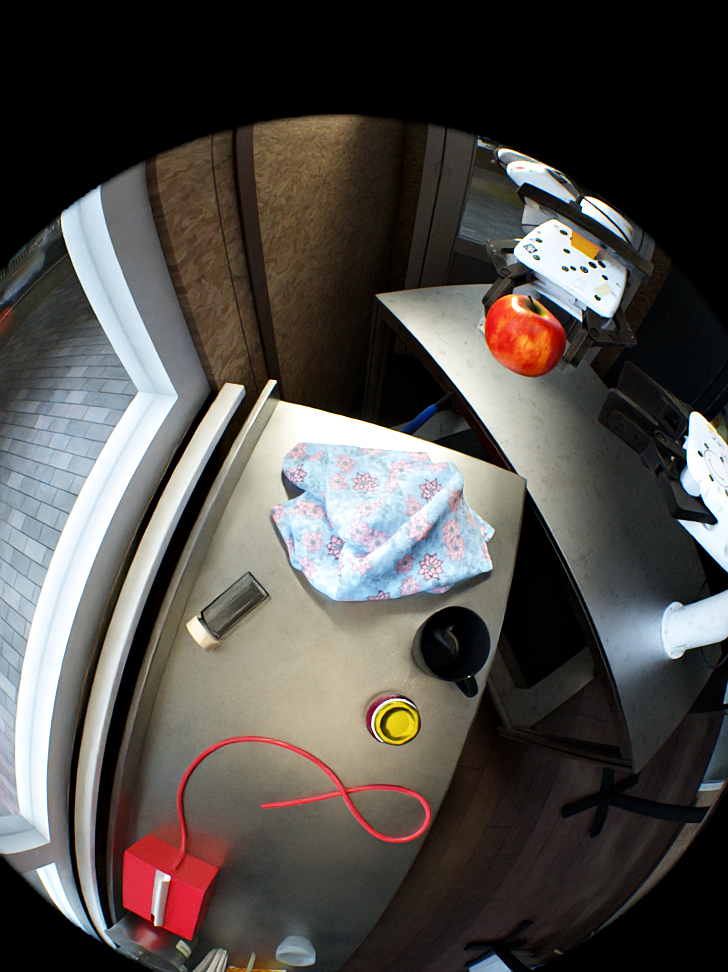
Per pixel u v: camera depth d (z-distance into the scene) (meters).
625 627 0.579
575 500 0.642
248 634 0.512
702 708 0.716
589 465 0.666
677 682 0.546
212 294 0.358
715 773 1.085
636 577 0.606
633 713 0.534
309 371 0.857
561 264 0.187
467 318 0.768
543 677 1.124
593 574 0.605
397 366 1.738
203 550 0.525
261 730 0.478
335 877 0.416
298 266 0.527
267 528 0.551
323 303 0.738
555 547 0.629
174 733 0.471
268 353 0.584
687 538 0.636
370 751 0.474
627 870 0.984
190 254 0.273
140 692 0.437
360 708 0.489
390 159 0.525
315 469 0.542
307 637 0.513
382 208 0.754
